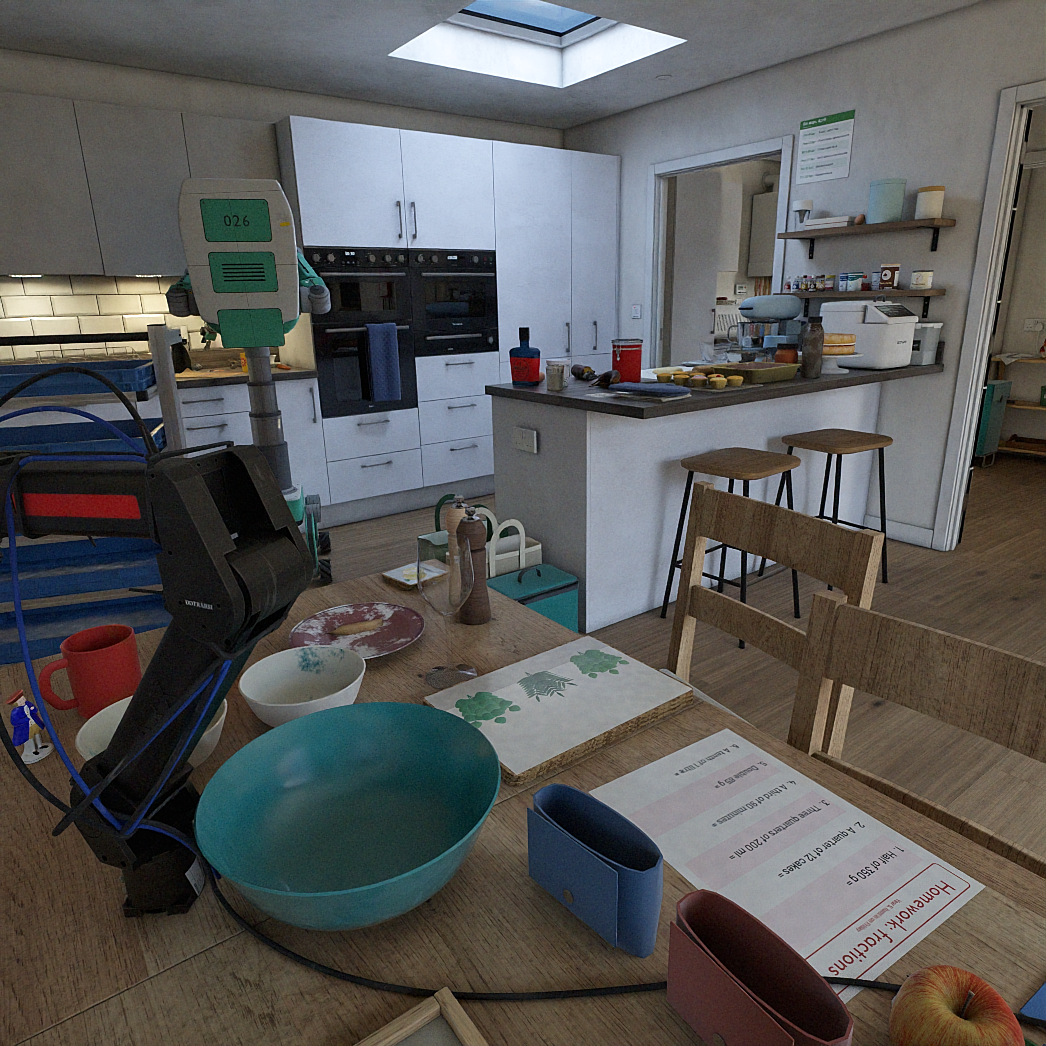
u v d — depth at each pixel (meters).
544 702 0.910
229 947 0.591
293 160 3.618
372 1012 0.534
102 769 0.592
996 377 5.670
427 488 4.571
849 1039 0.432
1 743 0.877
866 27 3.308
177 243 3.570
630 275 4.943
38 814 0.752
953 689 0.821
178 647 0.513
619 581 2.862
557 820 0.660
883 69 3.408
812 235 3.639
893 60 3.366
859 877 0.646
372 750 0.754
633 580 2.911
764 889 0.635
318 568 3.370
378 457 4.249
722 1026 0.472
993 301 3.272
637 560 2.898
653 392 2.426
